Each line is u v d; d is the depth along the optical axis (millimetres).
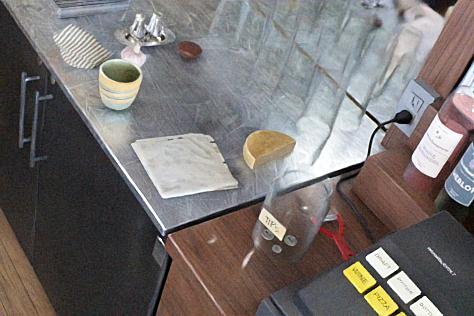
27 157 1784
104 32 1564
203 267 1117
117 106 1342
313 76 1667
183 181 1247
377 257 991
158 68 1513
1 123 1910
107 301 1543
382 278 975
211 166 1299
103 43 1529
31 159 1622
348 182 1389
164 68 1520
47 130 1602
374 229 1302
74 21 1565
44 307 2012
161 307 1315
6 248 2134
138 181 1228
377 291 954
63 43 1473
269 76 1612
